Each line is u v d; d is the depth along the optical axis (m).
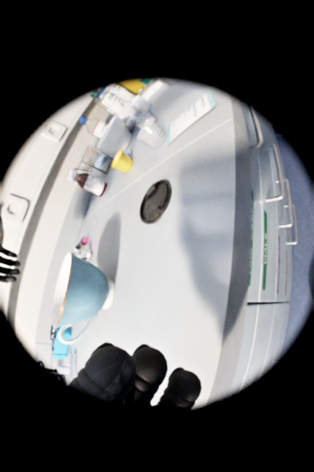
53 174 0.543
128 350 0.152
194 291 0.113
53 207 0.543
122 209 0.280
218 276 0.102
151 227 0.185
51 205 0.539
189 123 0.179
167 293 0.134
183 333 0.109
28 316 0.464
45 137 0.473
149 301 0.149
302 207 0.719
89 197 0.616
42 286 0.506
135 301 0.167
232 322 0.097
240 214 0.113
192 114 0.177
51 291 0.508
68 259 0.216
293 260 0.705
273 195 0.374
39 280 0.501
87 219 0.528
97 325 0.227
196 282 0.114
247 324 0.197
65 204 0.572
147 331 0.139
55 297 0.214
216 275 0.103
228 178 0.117
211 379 0.082
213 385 0.081
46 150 0.481
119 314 0.186
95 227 0.402
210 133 0.149
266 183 0.324
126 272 0.201
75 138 0.596
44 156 0.477
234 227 0.103
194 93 0.204
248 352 0.205
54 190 0.546
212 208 0.122
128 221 0.244
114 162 0.323
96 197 0.517
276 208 0.389
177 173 0.175
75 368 0.254
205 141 0.151
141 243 0.193
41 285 0.504
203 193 0.134
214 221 0.117
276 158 0.298
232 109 0.135
